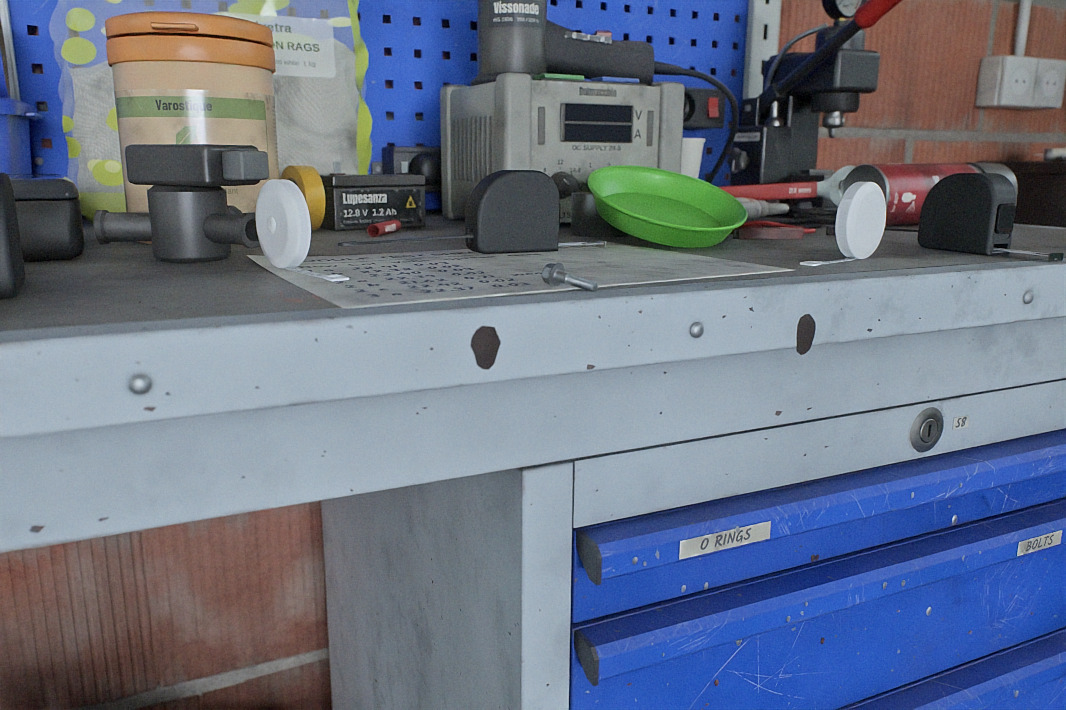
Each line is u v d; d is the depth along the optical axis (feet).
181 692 3.708
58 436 1.137
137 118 2.091
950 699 2.075
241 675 3.817
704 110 3.860
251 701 3.864
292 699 3.950
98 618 3.493
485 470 1.433
